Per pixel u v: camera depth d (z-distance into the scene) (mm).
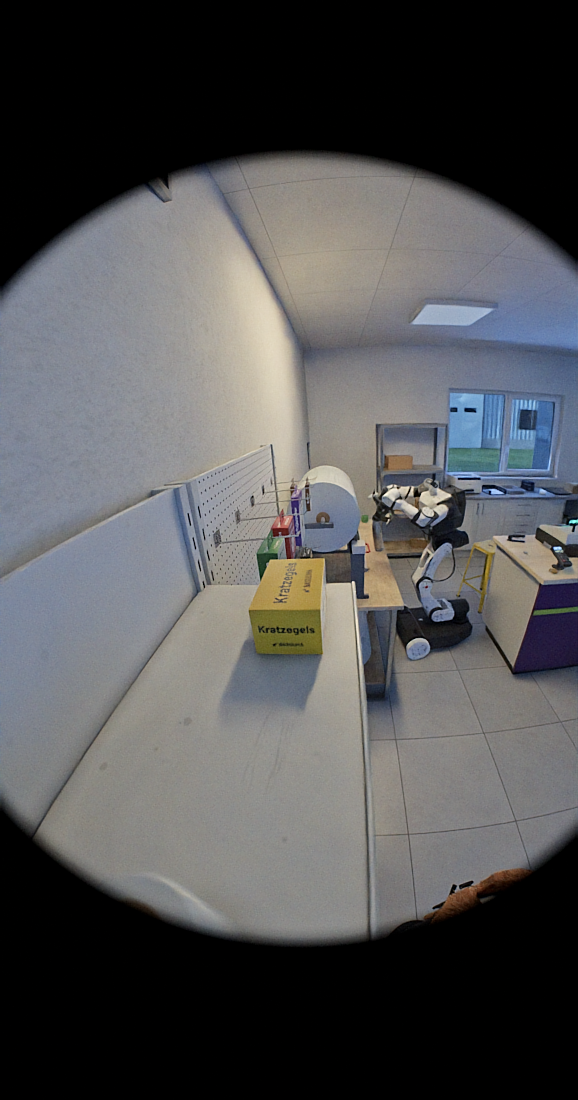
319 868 194
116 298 410
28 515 298
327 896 173
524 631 2005
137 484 513
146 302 494
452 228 1022
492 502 3711
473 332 2763
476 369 3532
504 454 3990
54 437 330
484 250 1172
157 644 474
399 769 1626
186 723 337
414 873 1087
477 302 1908
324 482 1655
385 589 1934
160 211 477
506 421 3817
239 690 384
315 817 235
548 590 1796
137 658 419
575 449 3744
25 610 246
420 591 2428
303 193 837
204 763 289
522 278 1406
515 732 1705
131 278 437
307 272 1544
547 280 1357
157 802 247
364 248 1272
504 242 1060
